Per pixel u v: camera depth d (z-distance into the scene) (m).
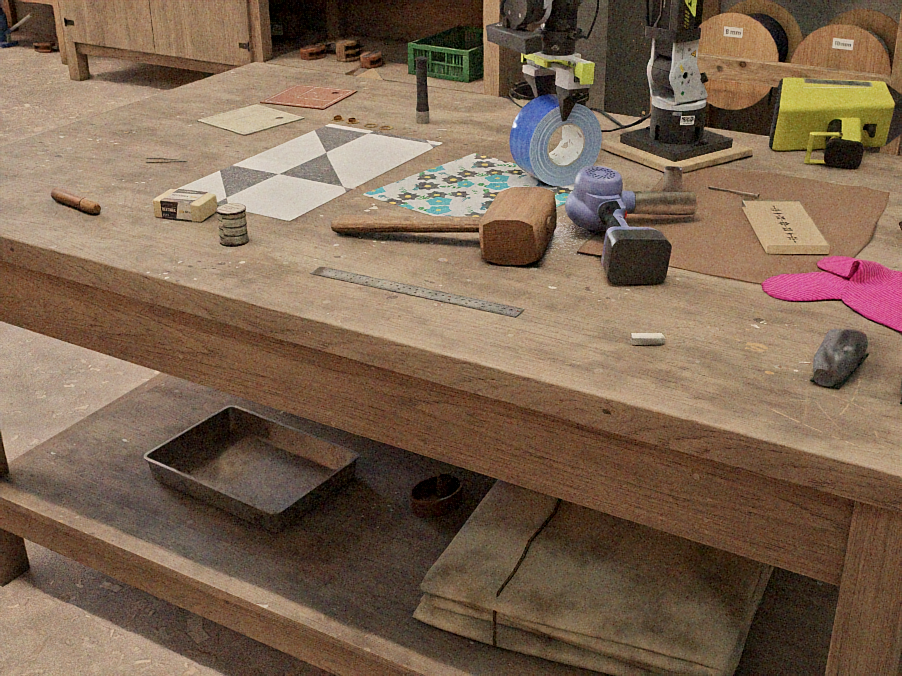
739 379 1.356
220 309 1.597
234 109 2.394
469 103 2.413
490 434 1.505
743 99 4.304
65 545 2.137
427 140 2.186
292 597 1.907
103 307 1.810
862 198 1.886
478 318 1.508
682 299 1.553
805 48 4.117
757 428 1.259
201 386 2.541
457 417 1.522
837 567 1.317
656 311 1.521
